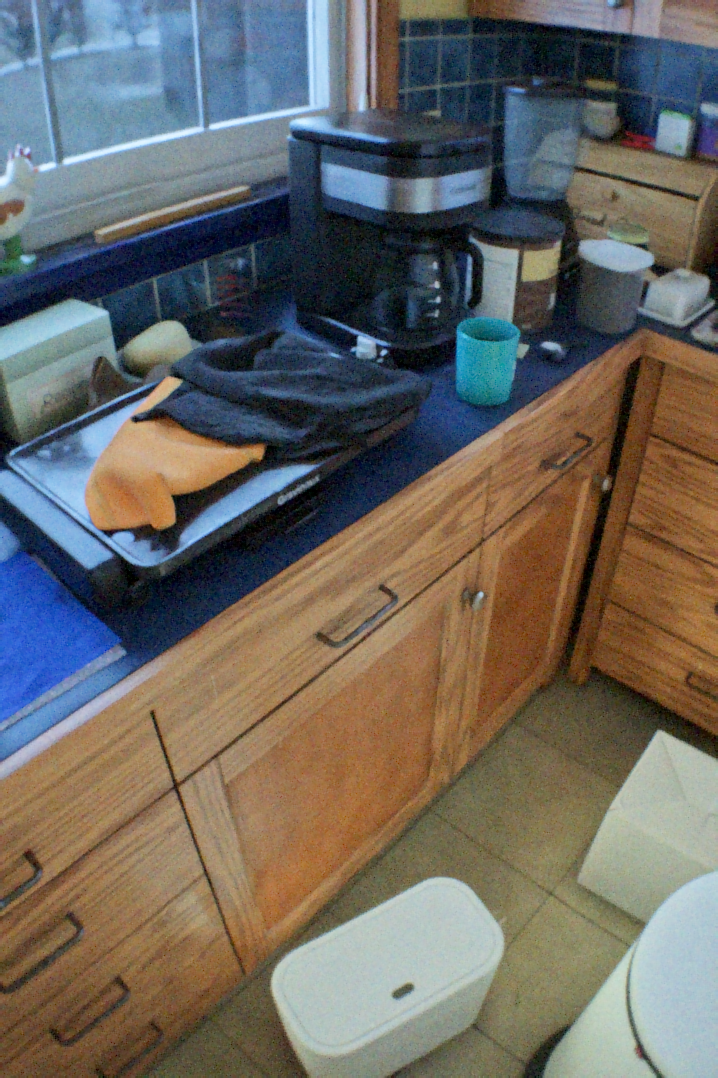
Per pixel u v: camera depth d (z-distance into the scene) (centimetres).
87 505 75.2
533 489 118.3
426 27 137.8
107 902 78.8
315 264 113.8
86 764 67.4
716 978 72.3
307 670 90.1
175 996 101.7
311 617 85.9
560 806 156.6
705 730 169.2
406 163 93.8
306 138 102.8
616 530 153.5
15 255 99.6
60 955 70.5
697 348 120.9
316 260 113.2
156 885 85.0
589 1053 86.1
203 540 71.6
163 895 87.2
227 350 95.2
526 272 116.2
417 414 96.3
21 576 77.1
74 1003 82.2
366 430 87.5
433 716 130.0
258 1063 115.1
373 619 90.0
